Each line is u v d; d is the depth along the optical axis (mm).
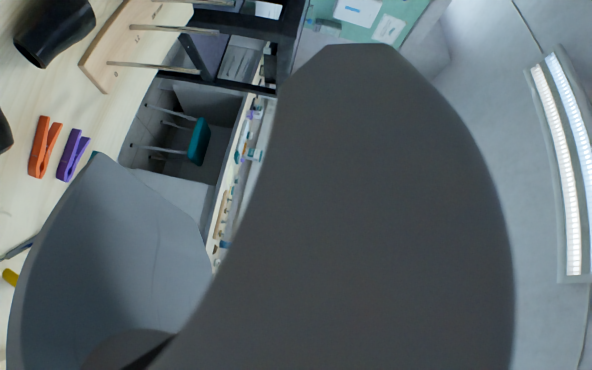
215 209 1439
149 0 352
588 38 546
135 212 76
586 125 613
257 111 1939
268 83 1160
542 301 755
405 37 1787
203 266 102
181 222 105
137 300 63
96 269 53
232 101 1776
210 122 2159
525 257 943
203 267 102
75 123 299
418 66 2097
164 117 1952
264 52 863
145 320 62
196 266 98
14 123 177
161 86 1694
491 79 1375
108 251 59
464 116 1679
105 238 59
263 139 2195
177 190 1453
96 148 370
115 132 420
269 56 886
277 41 687
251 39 1852
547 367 568
